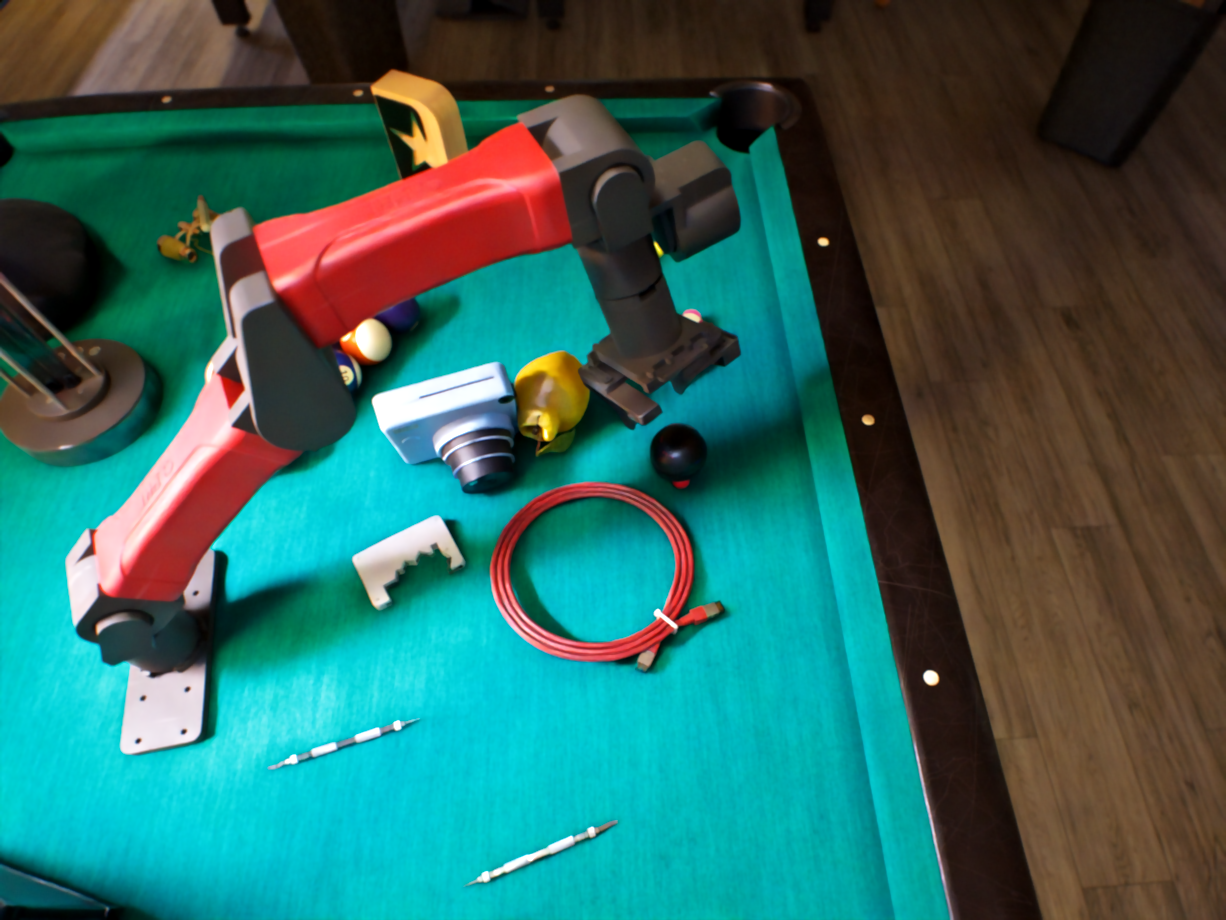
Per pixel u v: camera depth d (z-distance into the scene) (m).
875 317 0.831
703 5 2.710
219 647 0.650
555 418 0.721
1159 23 1.903
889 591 0.649
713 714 0.631
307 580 0.685
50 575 0.681
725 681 0.646
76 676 0.633
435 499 0.732
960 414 1.755
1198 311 1.957
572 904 0.556
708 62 2.509
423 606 0.675
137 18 2.614
